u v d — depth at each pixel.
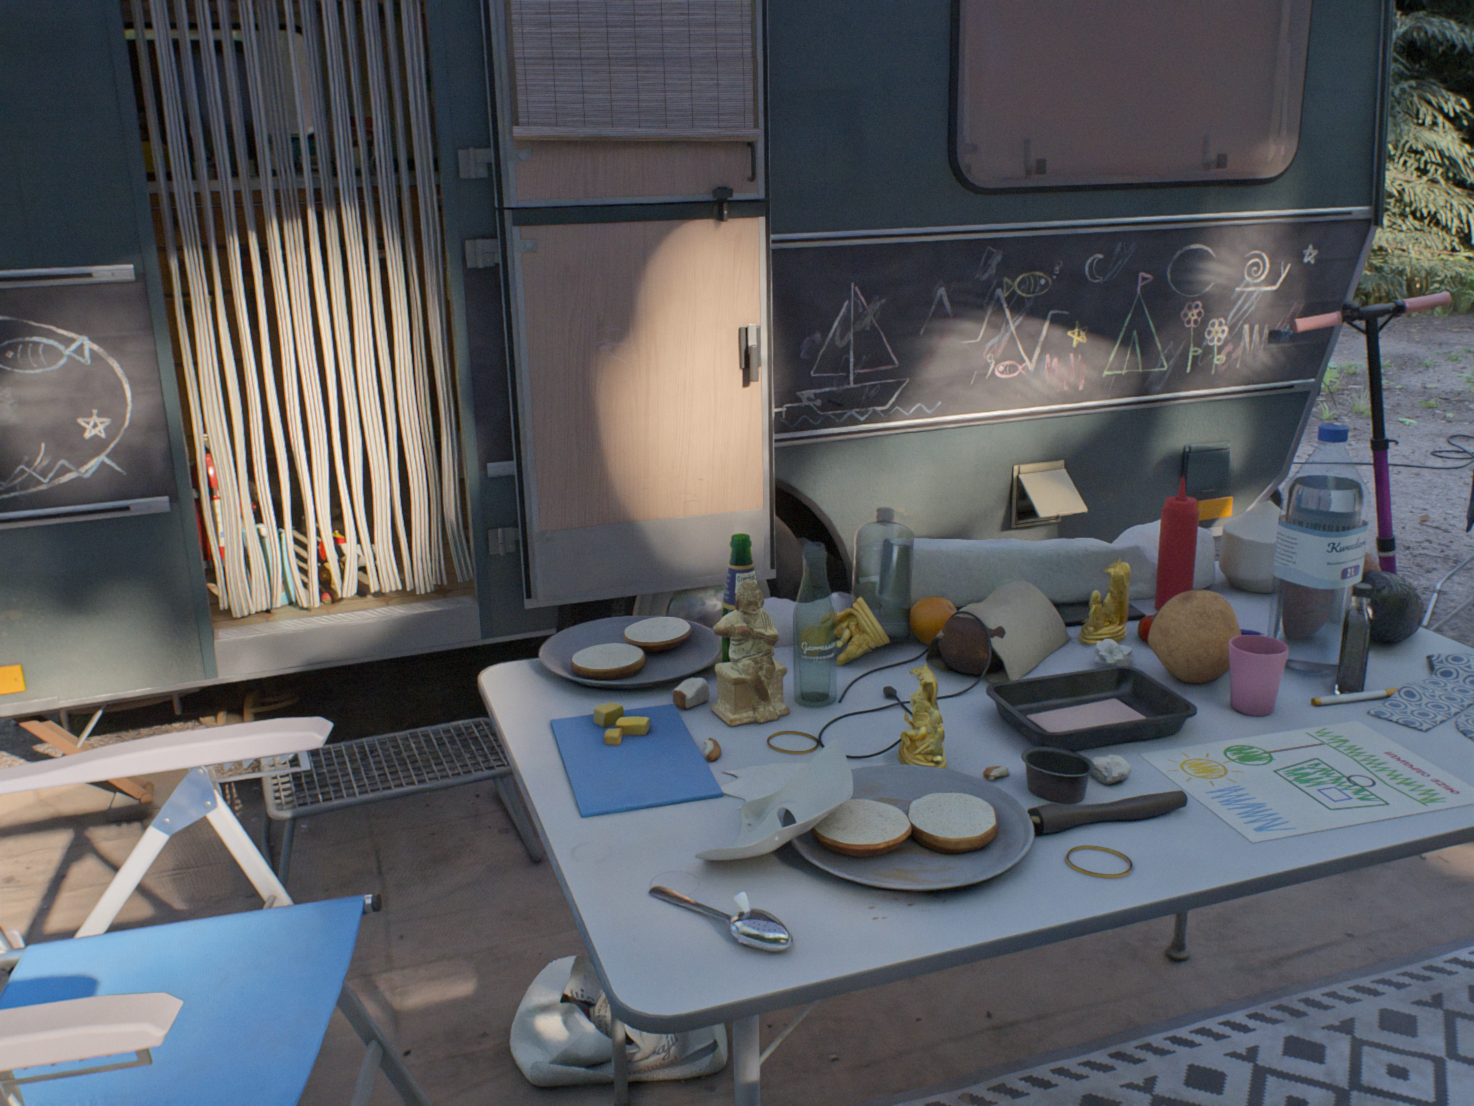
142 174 2.418
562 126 2.579
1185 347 3.372
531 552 2.857
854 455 3.111
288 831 2.426
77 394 2.481
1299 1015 2.123
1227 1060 2.020
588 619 3.050
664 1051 2.004
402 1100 1.984
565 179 2.633
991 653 1.695
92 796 2.951
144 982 1.608
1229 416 3.483
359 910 1.662
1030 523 3.337
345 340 2.722
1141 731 1.536
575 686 1.738
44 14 2.302
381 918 2.455
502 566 2.872
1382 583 1.770
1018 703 1.638
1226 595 2.029
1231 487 3.550
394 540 3.359
